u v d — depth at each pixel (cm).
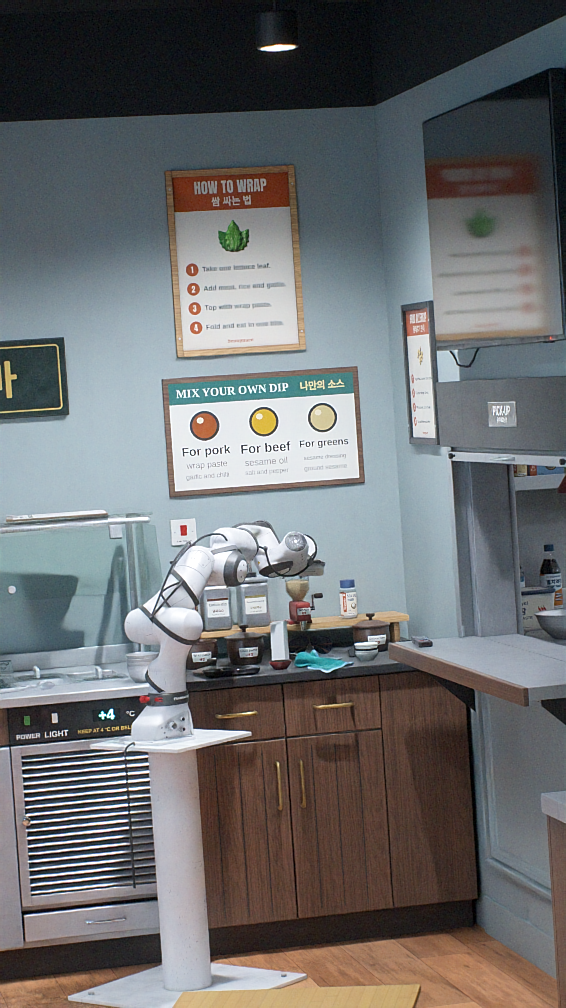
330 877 802.9
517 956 775.8
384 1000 397.7
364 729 805.7
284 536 871.4
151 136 856.8
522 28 712.1
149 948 798.9
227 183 862.2
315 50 867.9
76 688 791.4
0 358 846.2
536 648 754.4
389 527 879.2
